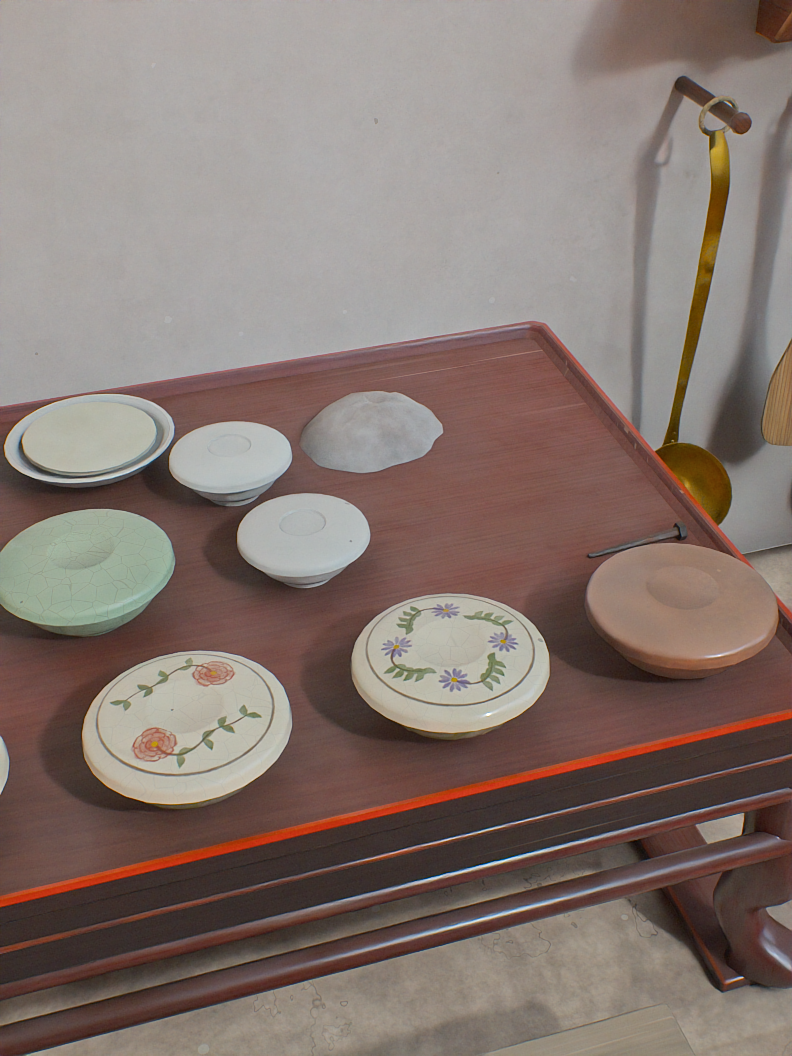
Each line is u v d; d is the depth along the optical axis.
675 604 0.749
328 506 0.850
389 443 0.951
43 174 0.982
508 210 1.103
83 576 0.781
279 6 0.965
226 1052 0.853
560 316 1.173
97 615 0.767
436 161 1.063
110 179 0.998
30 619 0.770
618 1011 0.871
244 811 0.695
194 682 0.706
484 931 0.760
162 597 0.838
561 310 1.170
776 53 1.095
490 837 0.724
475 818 0.713
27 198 0.989
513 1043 0.854
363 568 0.856
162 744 0.671
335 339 1.123
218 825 0.688
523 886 0.953
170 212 1.025
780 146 1.143
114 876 0.655
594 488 0.922
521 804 0.717
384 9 0.987
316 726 0.744
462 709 0.691
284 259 1.071
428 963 0.903
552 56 1.043
